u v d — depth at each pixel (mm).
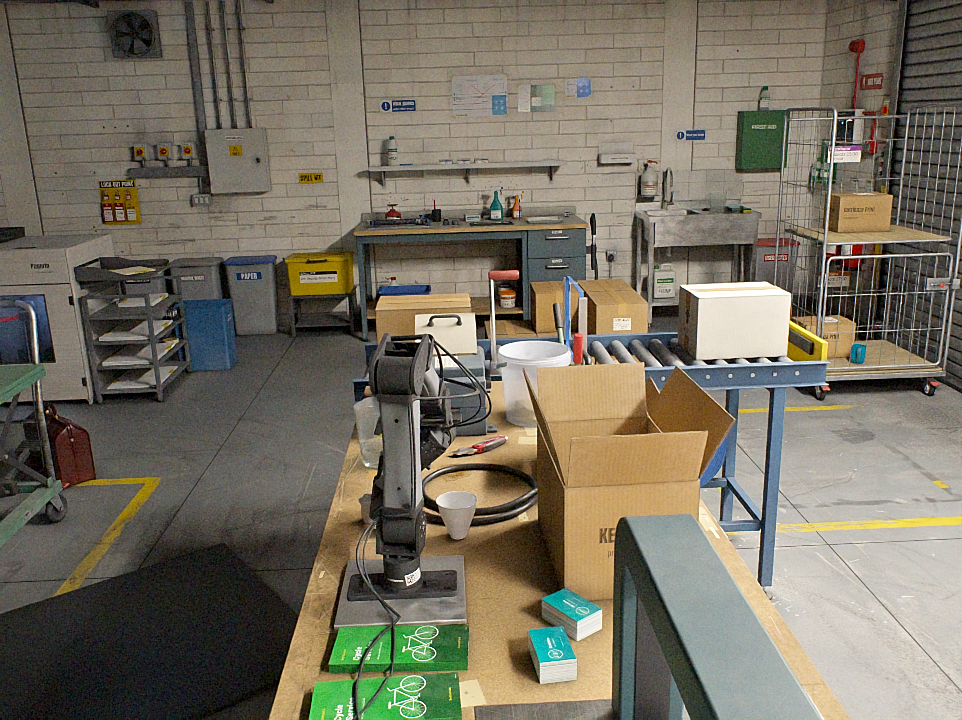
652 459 1371
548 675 1246
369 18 6743
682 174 7161
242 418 5084
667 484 1408
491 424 2274
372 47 6802
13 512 3456
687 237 6794
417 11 6743
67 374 5336
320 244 7206
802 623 2893
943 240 4876
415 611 1425
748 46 6918
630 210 7237
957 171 4851
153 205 7063
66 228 7084
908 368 5092
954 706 2472
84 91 6805
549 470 1548
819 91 7036
